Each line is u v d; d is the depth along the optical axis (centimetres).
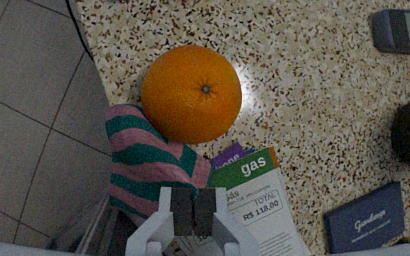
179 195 14.9
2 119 116.8
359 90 31.4
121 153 26.1
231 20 29.1
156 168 18.5
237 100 23.2
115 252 101.0
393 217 31.2
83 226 108.9
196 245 28.6
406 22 29.4
